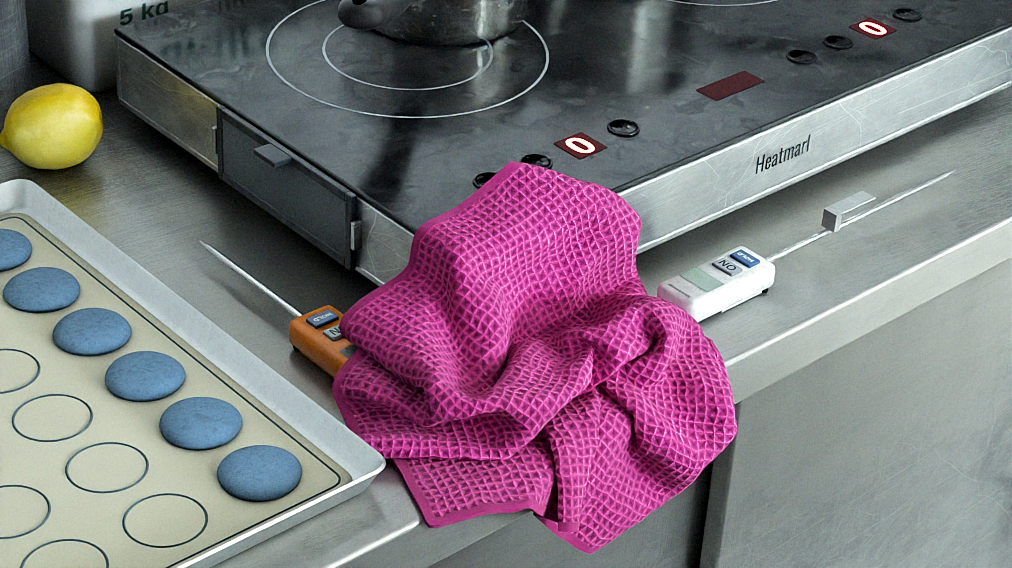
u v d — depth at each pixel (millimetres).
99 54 1514
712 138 1377
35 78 1555
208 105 1401
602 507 1237
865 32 1525
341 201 1304
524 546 1364
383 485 1168
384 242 1291
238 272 1322
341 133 1356
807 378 1469
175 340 1270
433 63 1447
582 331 1237
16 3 1447
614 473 1234
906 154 1527
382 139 1352
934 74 1513
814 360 1359
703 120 1397
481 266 1245
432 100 1401
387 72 1432
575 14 1526
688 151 1360
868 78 1463
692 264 1383
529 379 1202
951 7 1570
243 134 1369
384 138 1353
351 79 1420
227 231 1387
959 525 1756
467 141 1356
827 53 1493
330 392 1240
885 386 1554
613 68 1455
